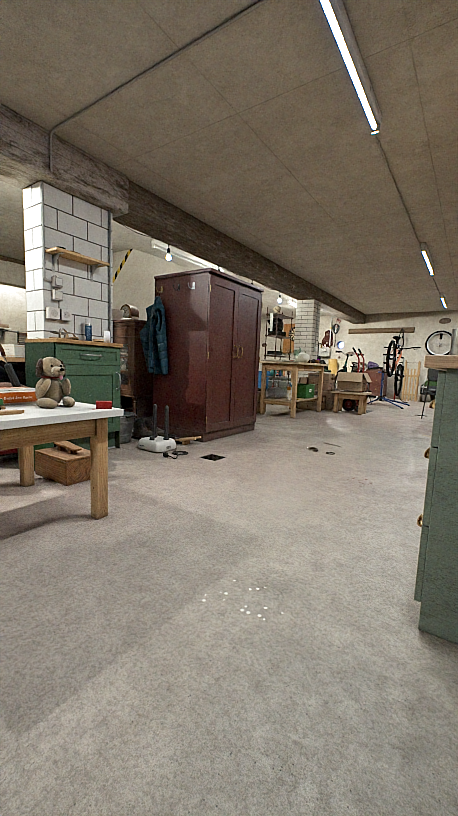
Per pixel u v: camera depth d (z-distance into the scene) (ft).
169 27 5.537
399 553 4.613
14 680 2.583
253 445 10.594
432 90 6.564
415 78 6.312
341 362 33.770
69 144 8.573
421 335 30.365
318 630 3.197
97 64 6.282
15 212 12.848
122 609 3.367
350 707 2.478
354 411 20.458
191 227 12.502
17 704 2.405
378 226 12.812
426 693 2.610
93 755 2.113
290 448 10.392
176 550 4.469
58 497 6.027
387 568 4.250
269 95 6.841
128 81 6.636
